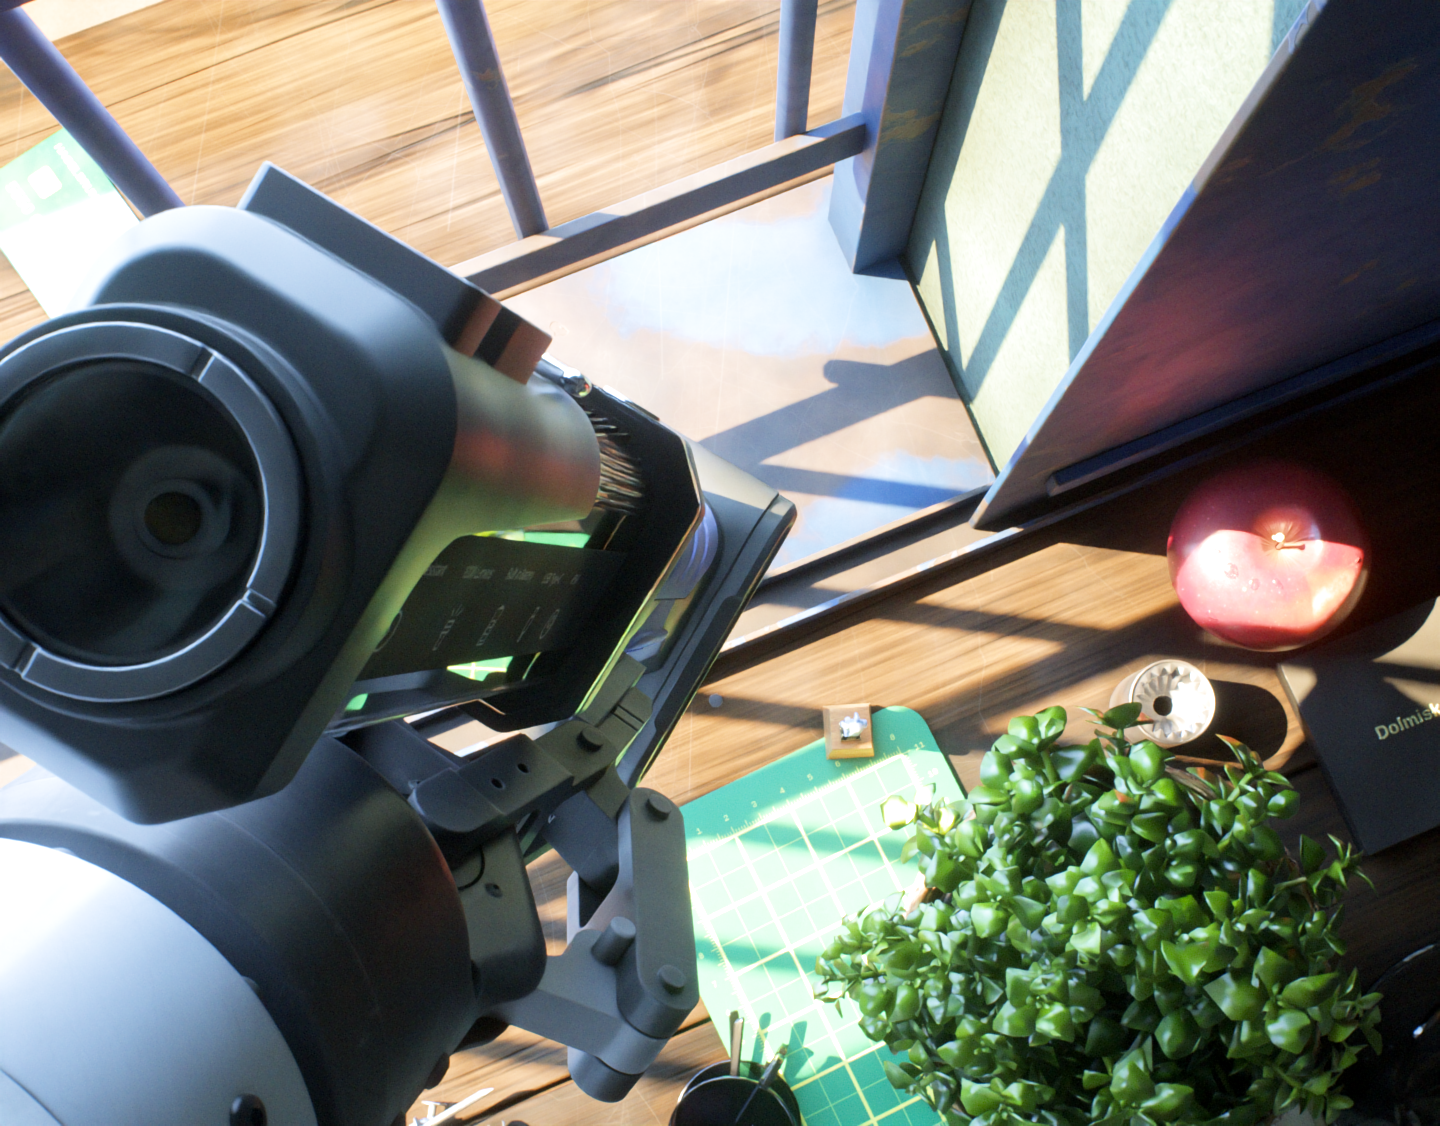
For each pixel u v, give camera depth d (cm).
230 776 17.5
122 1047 20.4
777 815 77.0
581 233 66.1
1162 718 75.8
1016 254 64.7
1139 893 60.5
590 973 31.6
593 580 31.3
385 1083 25.1
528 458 20.8
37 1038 19.8
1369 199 47.3
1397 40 34.9
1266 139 37.9
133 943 21.6
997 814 61.8
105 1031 20.4
